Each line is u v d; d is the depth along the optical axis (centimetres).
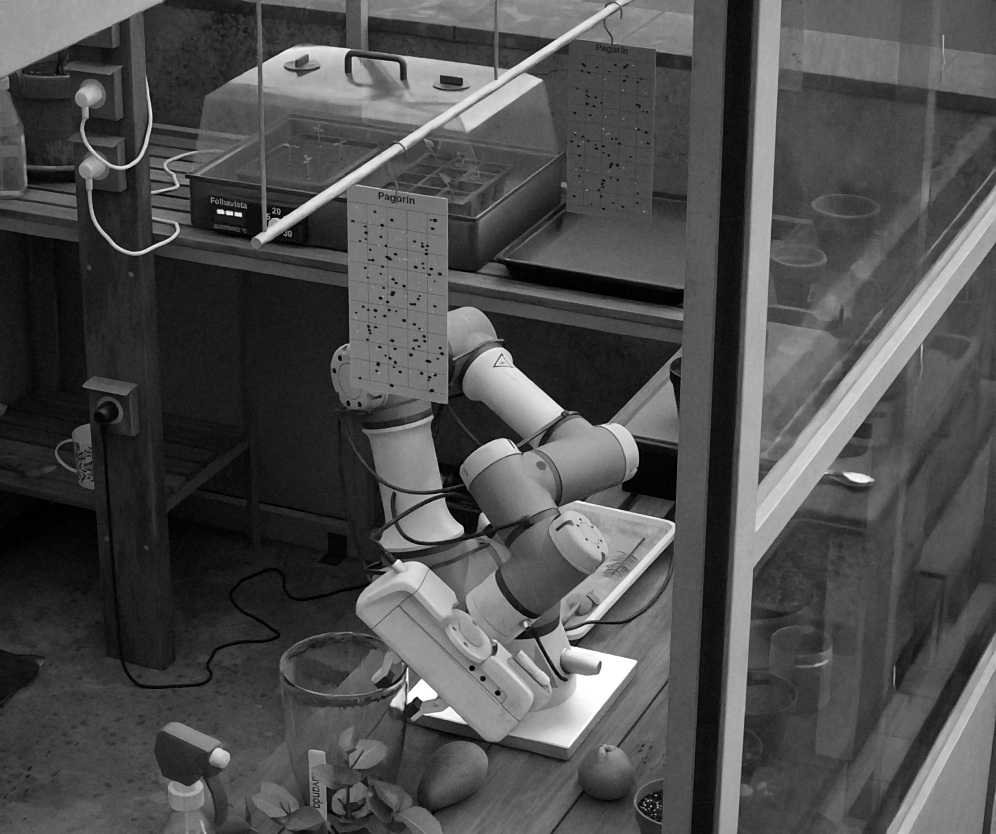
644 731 276.0
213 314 481.9
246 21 454.1
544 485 250.1
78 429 453.5
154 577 438.3
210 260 413.9
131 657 447.6
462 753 260.9
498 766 269.4
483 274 400.3
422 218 229.8
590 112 278.2
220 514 494.9
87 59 402.9
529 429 259.3
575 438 255.3
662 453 322.8
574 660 276.3
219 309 480.9
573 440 254.8
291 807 229.5
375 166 223.8
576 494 253.5
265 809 227.5
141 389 423.7
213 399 489.6
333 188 217.5
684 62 422.5
